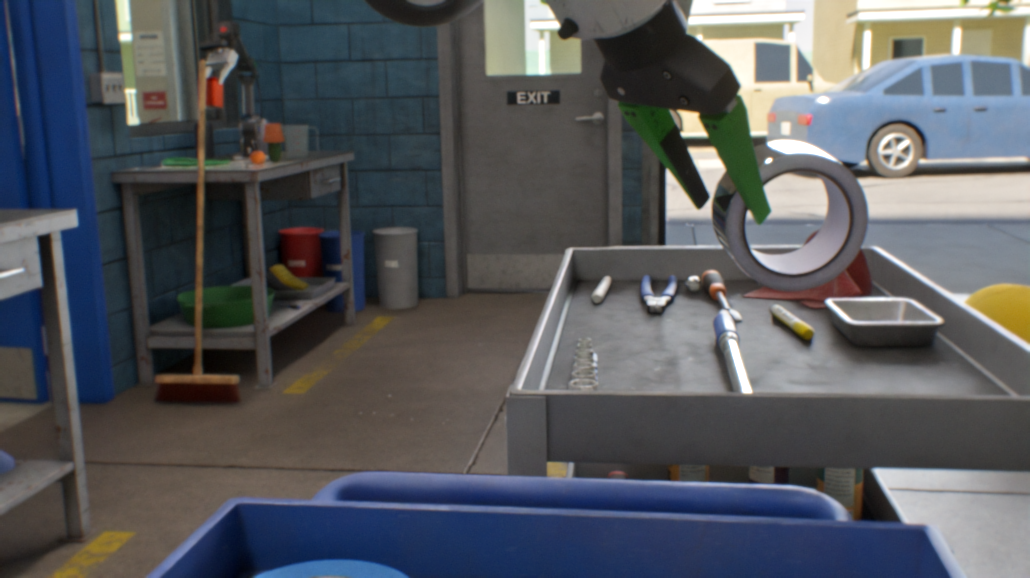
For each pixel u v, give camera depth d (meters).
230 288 4.576
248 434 3.590
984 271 6.366
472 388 4.087
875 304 1.296
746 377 1.012
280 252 5.798
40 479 2.597
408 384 4.162
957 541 2.645
